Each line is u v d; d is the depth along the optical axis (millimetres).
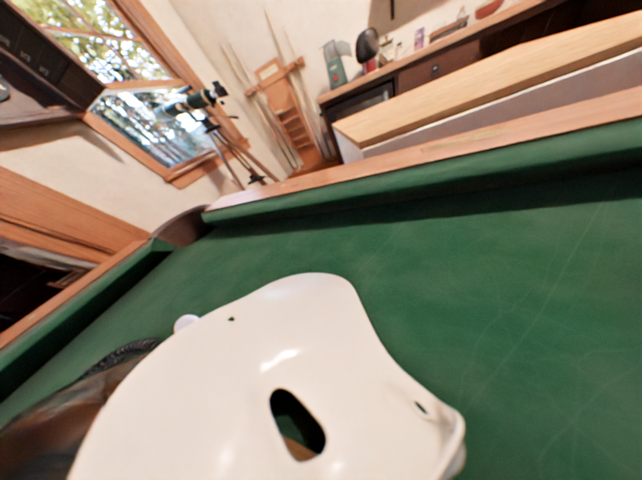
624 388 67
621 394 66
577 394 69
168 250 336
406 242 157
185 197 1291
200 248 312
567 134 131
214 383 87
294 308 131
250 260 225
